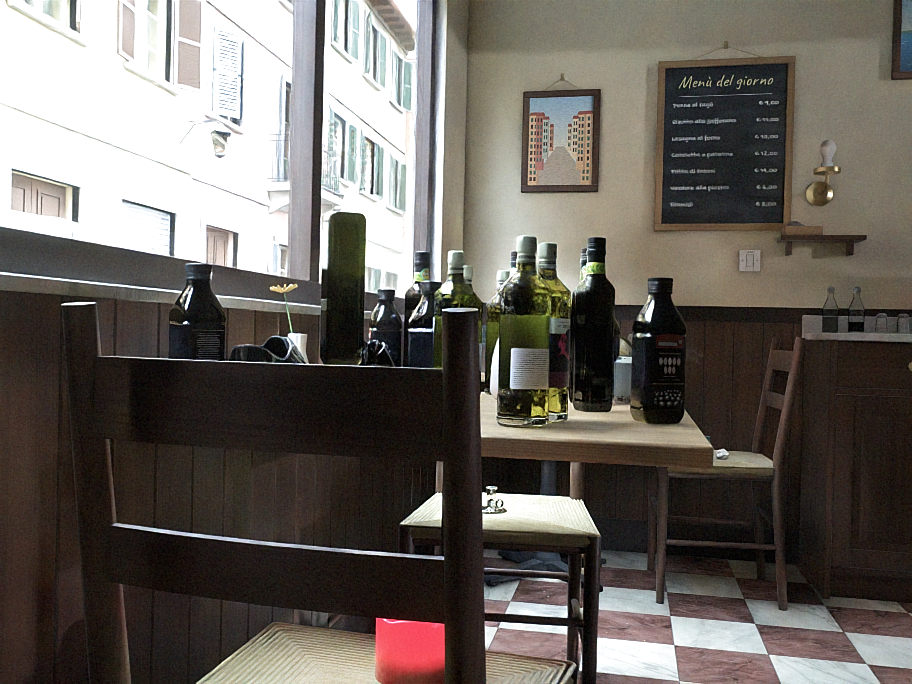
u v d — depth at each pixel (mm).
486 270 3473
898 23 3121
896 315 3143
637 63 3341
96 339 713
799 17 3211
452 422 617
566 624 1713
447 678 652
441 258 3114
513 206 3448
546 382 1099
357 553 660
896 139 3141
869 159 3161
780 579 2666
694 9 3293
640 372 1200
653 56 3327
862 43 3164
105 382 709
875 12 3154
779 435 2666
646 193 3335
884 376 2759
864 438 2776
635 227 3344
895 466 2756
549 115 3403
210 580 695
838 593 2823
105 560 732
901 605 2750
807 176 3207
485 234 3473
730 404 3271
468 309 618
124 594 1200
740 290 3261
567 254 3402
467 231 3489
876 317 3072
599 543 1701
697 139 3280
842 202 3181
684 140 3291
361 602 659
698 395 3296
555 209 3411
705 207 3275
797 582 2986
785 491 3229
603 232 3371
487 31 3469
